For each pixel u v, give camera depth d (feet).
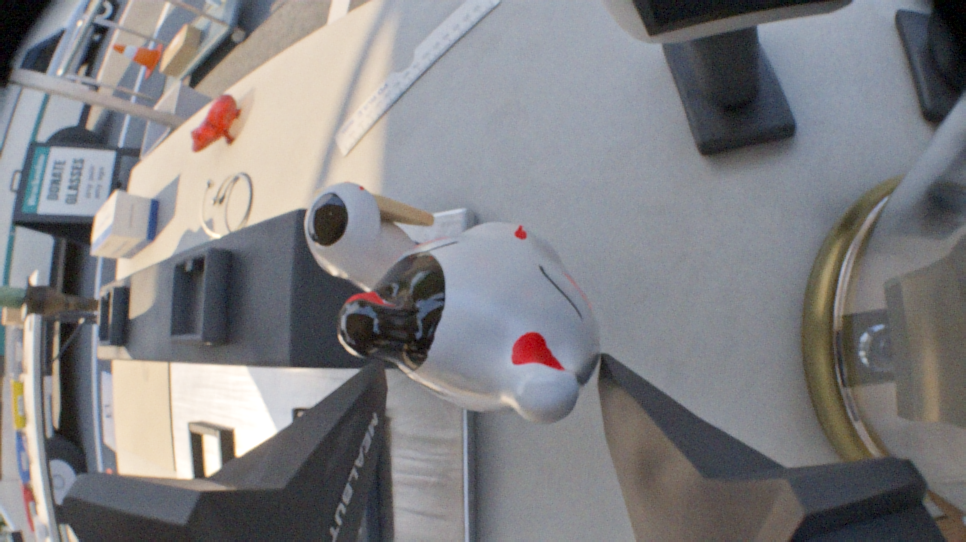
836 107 0.596
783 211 0.651
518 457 0.854
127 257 1.858
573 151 0.831
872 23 0.538
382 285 0.358
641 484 0.321
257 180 1.314
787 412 0.637
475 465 0.896
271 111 1.320
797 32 0.619
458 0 0.985
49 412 9.051
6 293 1.191
